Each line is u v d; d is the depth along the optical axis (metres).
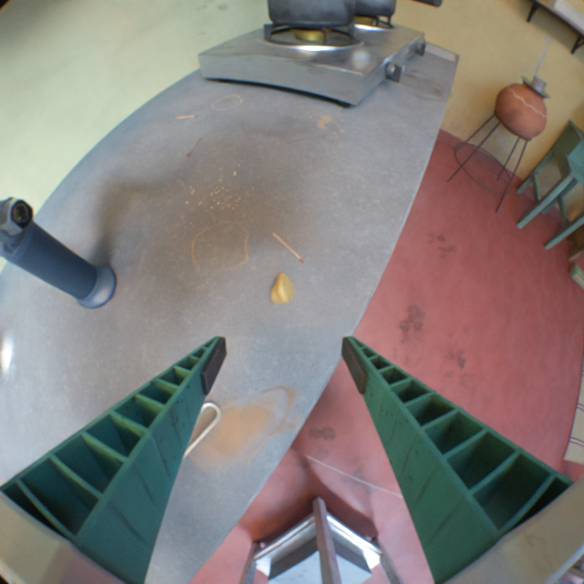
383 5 0.309
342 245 0.239
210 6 0.300
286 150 0.287
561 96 0.581
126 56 0.259
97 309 0.219
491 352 0.959
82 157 0.321
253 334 0.211
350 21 0.258
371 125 0.310
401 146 0.294
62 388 0.188
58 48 0.137
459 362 0.952
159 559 0.129
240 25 0.405
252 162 0.280
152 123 0.332
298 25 0.256
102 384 0.192
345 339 0.107
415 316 1.029
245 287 0.225
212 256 0.236
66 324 0.213
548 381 0.879
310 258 0.234
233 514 0.156
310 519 0.645
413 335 1.001
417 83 0.382
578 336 0.946
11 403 0.172
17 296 0.226
